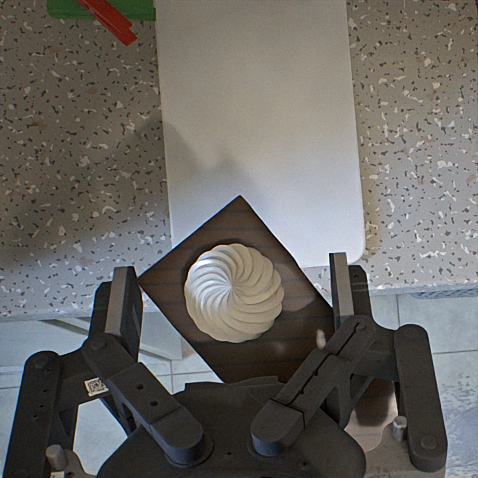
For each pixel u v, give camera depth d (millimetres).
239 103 628
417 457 274
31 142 618
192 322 337
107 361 297
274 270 334
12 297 613
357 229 632
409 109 643
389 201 639
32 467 267
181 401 287
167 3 626
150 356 1337
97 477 269
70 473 274
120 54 626
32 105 619
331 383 288
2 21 619
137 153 624
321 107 633
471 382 1550
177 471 268
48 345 1034
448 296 1509
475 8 651
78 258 618
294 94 632
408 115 643
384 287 638
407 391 290
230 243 336
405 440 286
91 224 620
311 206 630
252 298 319
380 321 1540
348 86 636
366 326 310
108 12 559
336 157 633
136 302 334
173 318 335
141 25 628
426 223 641
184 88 625
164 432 268
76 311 619
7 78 618
